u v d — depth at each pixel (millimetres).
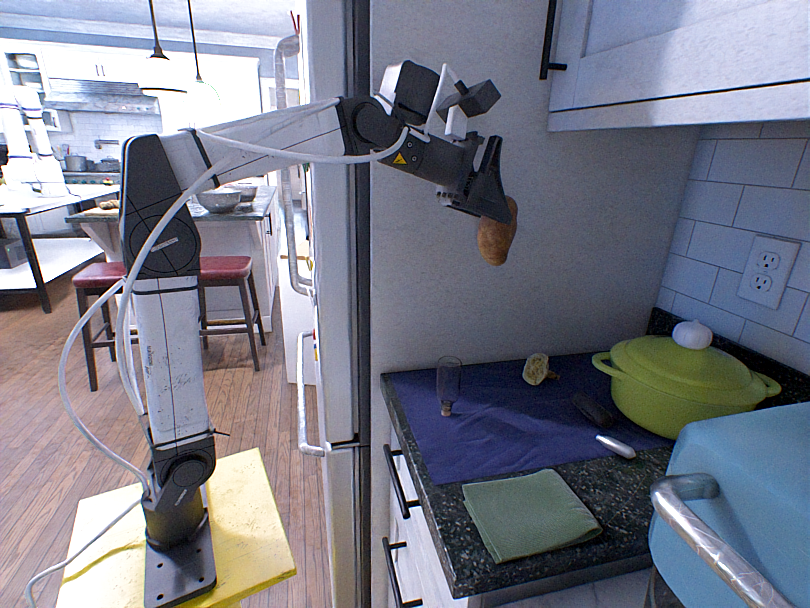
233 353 2788
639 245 869
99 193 4170
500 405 727
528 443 635
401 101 500
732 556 162
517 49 675
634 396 658
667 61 486
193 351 448
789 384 675
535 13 663
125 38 5510
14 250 3689
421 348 828
